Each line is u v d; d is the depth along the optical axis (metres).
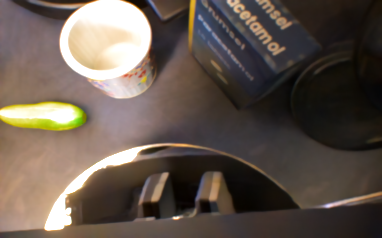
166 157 0.137
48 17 0.231
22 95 0.230
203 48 0.177
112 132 0.216
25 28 0.234
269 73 0.125
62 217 0.144
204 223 0.057
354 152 0.187
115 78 0.163
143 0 0.203
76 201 0.143
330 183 0.188
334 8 0.194
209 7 0.134
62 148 0.222
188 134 0.206
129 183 0.140
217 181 0.133
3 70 0.235
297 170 0.192
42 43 0.230
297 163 0.192
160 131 0.210
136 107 0.214
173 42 0.212
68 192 0.143
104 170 0.141
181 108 0.208
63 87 0.225
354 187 0.186
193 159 0.134
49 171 0.222
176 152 0.136
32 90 0.229
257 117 0.199
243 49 0.132
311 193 0.190
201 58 0.194
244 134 0.199
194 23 0.163
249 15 0.124
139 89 0.200
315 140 0.191
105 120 0.217
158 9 0.162
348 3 0.193
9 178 0.228
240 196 0.131
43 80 0.228
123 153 0.140
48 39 0.230
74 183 0.143
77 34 0.173
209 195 0.134
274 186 0.127
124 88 0.186
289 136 0.194
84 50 0.188
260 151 0.197
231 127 0.201
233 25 0.126
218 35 0.145
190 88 0.208
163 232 0.055
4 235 0.065
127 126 0.214
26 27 0.234
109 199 0.142
